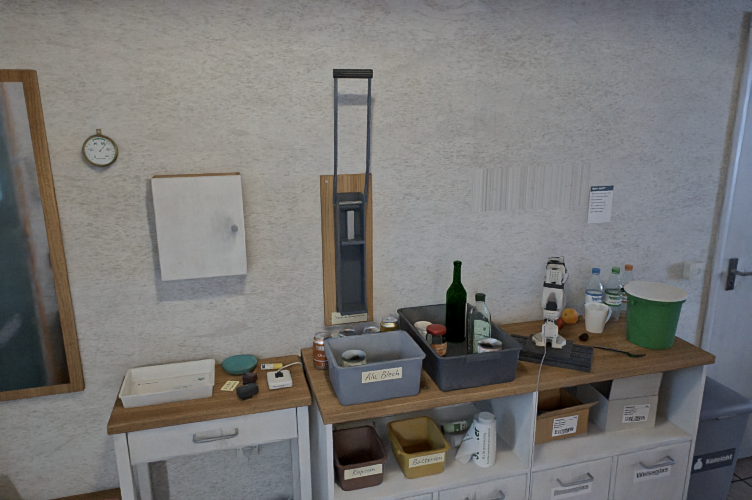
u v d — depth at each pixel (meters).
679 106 2.179
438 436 1.854
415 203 1.978
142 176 1.712
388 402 1.625
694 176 2.281
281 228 1.869
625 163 2.176
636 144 2.168
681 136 2.216
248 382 1.759
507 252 2.129
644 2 2.030
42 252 1.665
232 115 1.740
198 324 1.872
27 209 1.626
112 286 1.767
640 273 2.327
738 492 2.556
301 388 1.748
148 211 1.742
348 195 1.877
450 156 1.971
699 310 2.467
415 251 2.023
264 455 2.058
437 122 1.927
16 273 1.659
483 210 2.058
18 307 1.684
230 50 1.693
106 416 1.863
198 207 1.694
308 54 1.757
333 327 2.008
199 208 1.695
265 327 1.938
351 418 1.580
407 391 1.646
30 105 1.566
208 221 1.712
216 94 1.713
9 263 1.648
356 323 2.029
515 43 1.934
